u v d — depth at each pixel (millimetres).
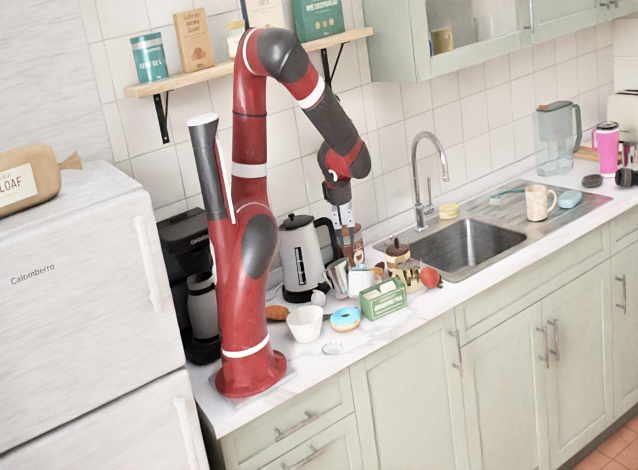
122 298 1382
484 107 2709
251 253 1596
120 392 1410
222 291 1632
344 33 2099
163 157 2016
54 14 1796
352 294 1982
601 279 2379
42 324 1302
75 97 1859
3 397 1280
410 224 2571
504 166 2824
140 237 1325
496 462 2226
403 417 1962
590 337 2408
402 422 1963
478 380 2116
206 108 2067
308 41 2079
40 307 1295
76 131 1874
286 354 1829
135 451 1449
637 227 2467
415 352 1949
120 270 1371
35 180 1429
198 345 1904
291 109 2229
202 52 1909
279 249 2286
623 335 2524
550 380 2305
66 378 1343
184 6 1982
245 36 1690
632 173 2417
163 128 1993
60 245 1299
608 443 2657
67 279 1316
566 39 2914
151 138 1988
